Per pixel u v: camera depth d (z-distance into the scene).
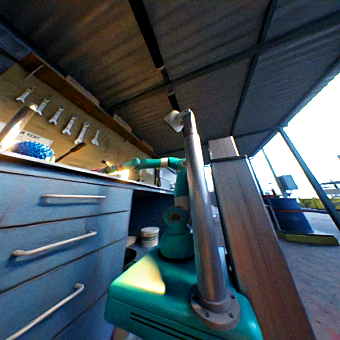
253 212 0.256
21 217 0.230
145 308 0.199
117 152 1.354
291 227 1.556
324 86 1.338
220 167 0.326
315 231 1.502
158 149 2.540
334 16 0.745
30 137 0.678
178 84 1.095
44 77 0.762
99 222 0.385
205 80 1.166
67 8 0.679
